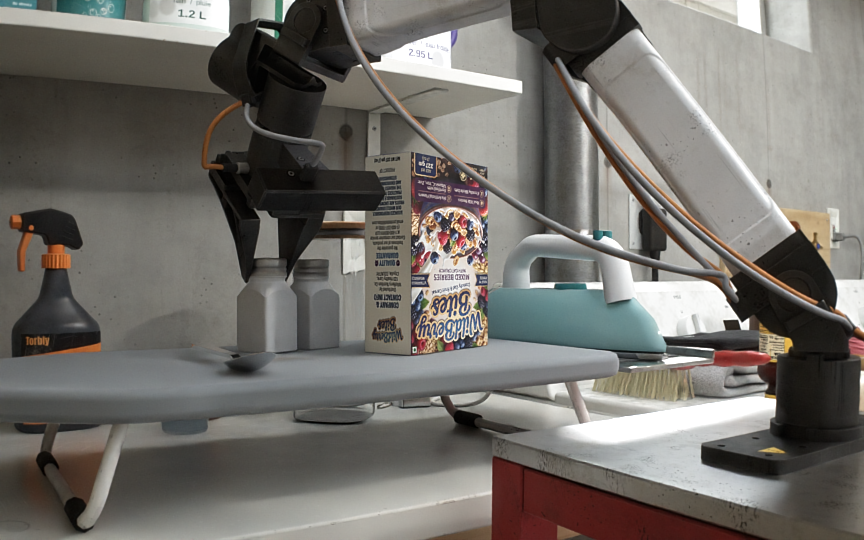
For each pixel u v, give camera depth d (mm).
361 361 733
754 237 550
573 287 966
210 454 823
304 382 610
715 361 1027
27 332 887
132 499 646
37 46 879
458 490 694
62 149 1047
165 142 1129
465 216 853
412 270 779
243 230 759
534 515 584
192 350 823
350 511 630
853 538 360
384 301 798
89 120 1067
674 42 1756
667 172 585
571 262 1439
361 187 729
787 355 566
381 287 801
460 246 846
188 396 558
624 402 1073
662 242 1670
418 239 786
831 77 2168
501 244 1474
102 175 1079
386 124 1336
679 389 1083
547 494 571
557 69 603
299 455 827
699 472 498
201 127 1159
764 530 407
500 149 1472
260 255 1213
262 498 663
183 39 900
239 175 772
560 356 774
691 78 1789
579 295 943
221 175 793
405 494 682
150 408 542
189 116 1148
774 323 543
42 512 594
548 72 1464
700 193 574
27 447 821
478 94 1192
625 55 588
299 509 633
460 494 681
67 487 624
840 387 528
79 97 1058
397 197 788
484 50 1451
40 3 1023
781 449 511
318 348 842
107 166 1083
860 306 1807
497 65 1468
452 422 1018
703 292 1475
